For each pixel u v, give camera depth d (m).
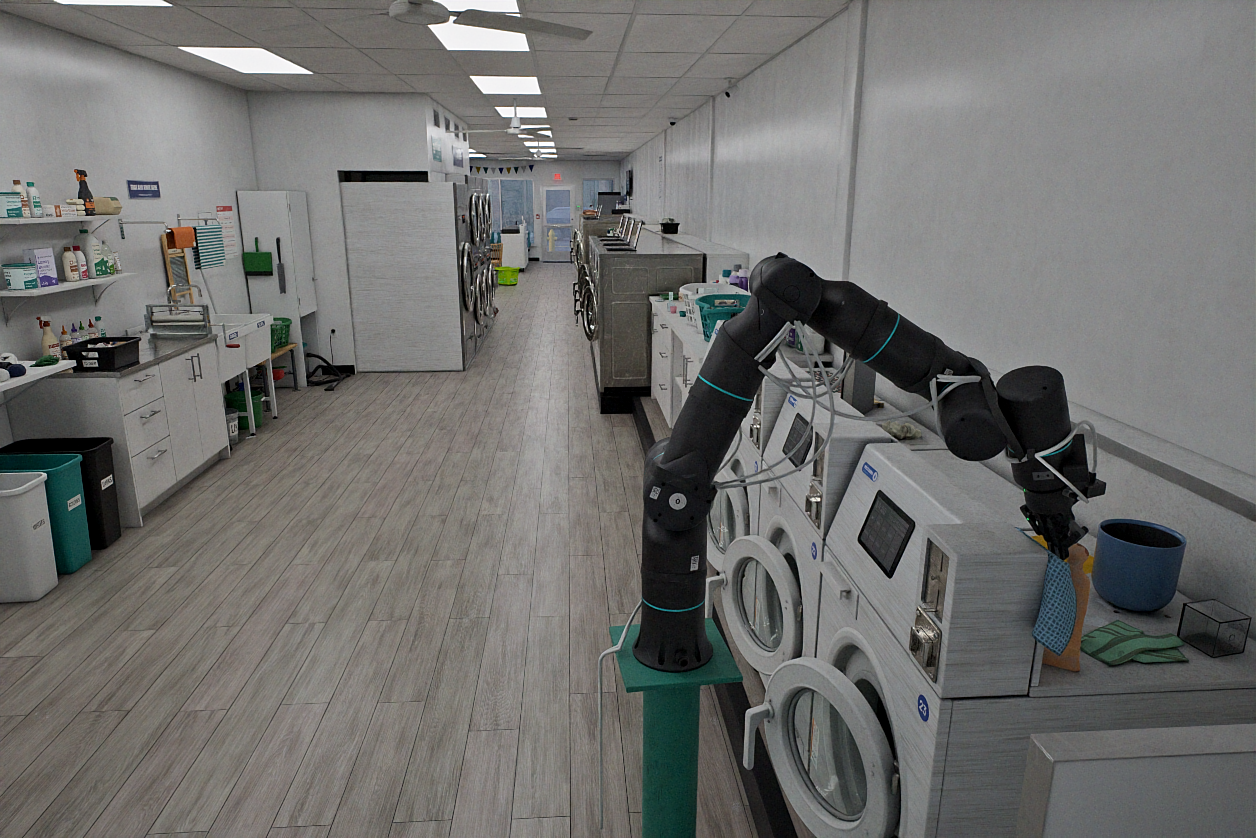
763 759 2.486
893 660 1.660
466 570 4.078
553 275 19.143
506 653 3.339
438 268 8.387
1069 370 2.438
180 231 5.685
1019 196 2.692
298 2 4.176
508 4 4.193
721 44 5.313
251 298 7.704
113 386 4.382
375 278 8.369
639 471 5.546
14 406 4.373
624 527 4.610
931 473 1.816
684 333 4.894
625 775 2.638
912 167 3.521
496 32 4.914
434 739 2.811
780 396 2.740
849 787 2.033
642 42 5.251
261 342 6.465
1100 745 0.906
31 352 4.587
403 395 7.640
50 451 4.355
